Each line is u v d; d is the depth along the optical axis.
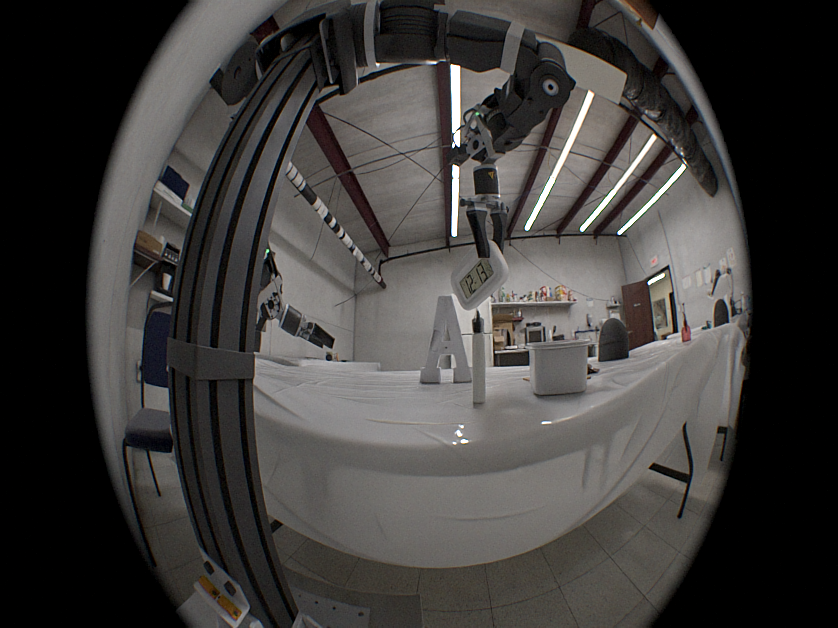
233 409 0.088
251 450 0.100
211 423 0.069
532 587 0.356
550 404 0.216
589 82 0.661
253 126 0.085
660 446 0.113
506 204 3.397
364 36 0.141
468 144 0.348
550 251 4.029
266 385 0.246
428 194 3.163
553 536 0.135
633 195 2.028
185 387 0.054
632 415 0.146
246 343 0.110
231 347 0.093
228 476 0.068
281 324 0.418
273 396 0.227
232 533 0.055
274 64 0.104
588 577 0.243
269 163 0.116
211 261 0.071
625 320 3.124
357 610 0.133
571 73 0.698
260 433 0.188
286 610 0.060
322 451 0.176
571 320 3.719
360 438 0.181
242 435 0.099
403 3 0.111
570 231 4.002
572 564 0.354
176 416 0.052
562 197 2.977
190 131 0.498
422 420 0.222
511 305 3.879
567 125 1.630
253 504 0.089
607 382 0.241
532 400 0.256
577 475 0.158
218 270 0.084
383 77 1.388
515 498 0.165
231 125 0.086
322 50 0.137
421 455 0.166
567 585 0.276
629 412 0.147
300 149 1.906
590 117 1.345
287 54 0.105
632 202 2.360
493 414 0.222
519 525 0.155
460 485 0.169
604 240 3.778
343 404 0.251
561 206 3.226
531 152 2.238
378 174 2.648
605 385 0.227
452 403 0.298
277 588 0.072
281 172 0.137
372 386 0.492
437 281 4.347
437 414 0.239
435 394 0.391
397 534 0.168
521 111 0.197
